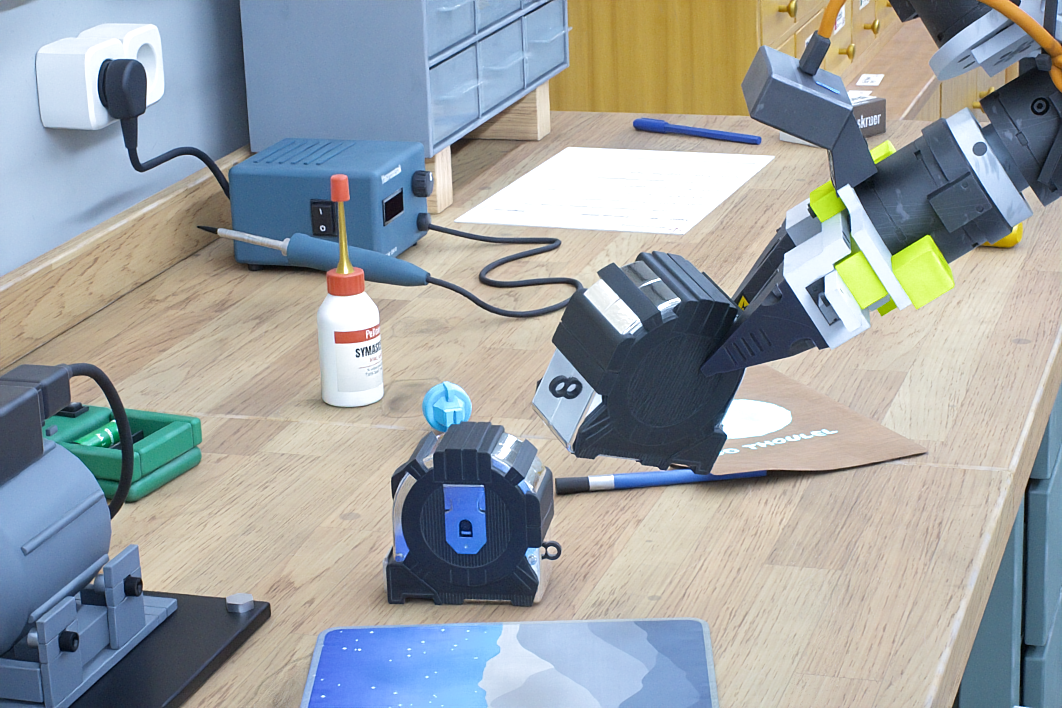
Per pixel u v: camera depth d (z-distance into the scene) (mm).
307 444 1586
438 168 2152
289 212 1969
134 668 1238
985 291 1864
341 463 1549
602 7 2892
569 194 2207
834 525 1415
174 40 2110
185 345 1808
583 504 1463
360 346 1641
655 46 2887
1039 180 1081
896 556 1366
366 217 1950
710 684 1212
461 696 1210
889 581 1333
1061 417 2043
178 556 1408
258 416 1645
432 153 2106
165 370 1751
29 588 1179
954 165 1088
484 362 1740
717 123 2481
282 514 1466
